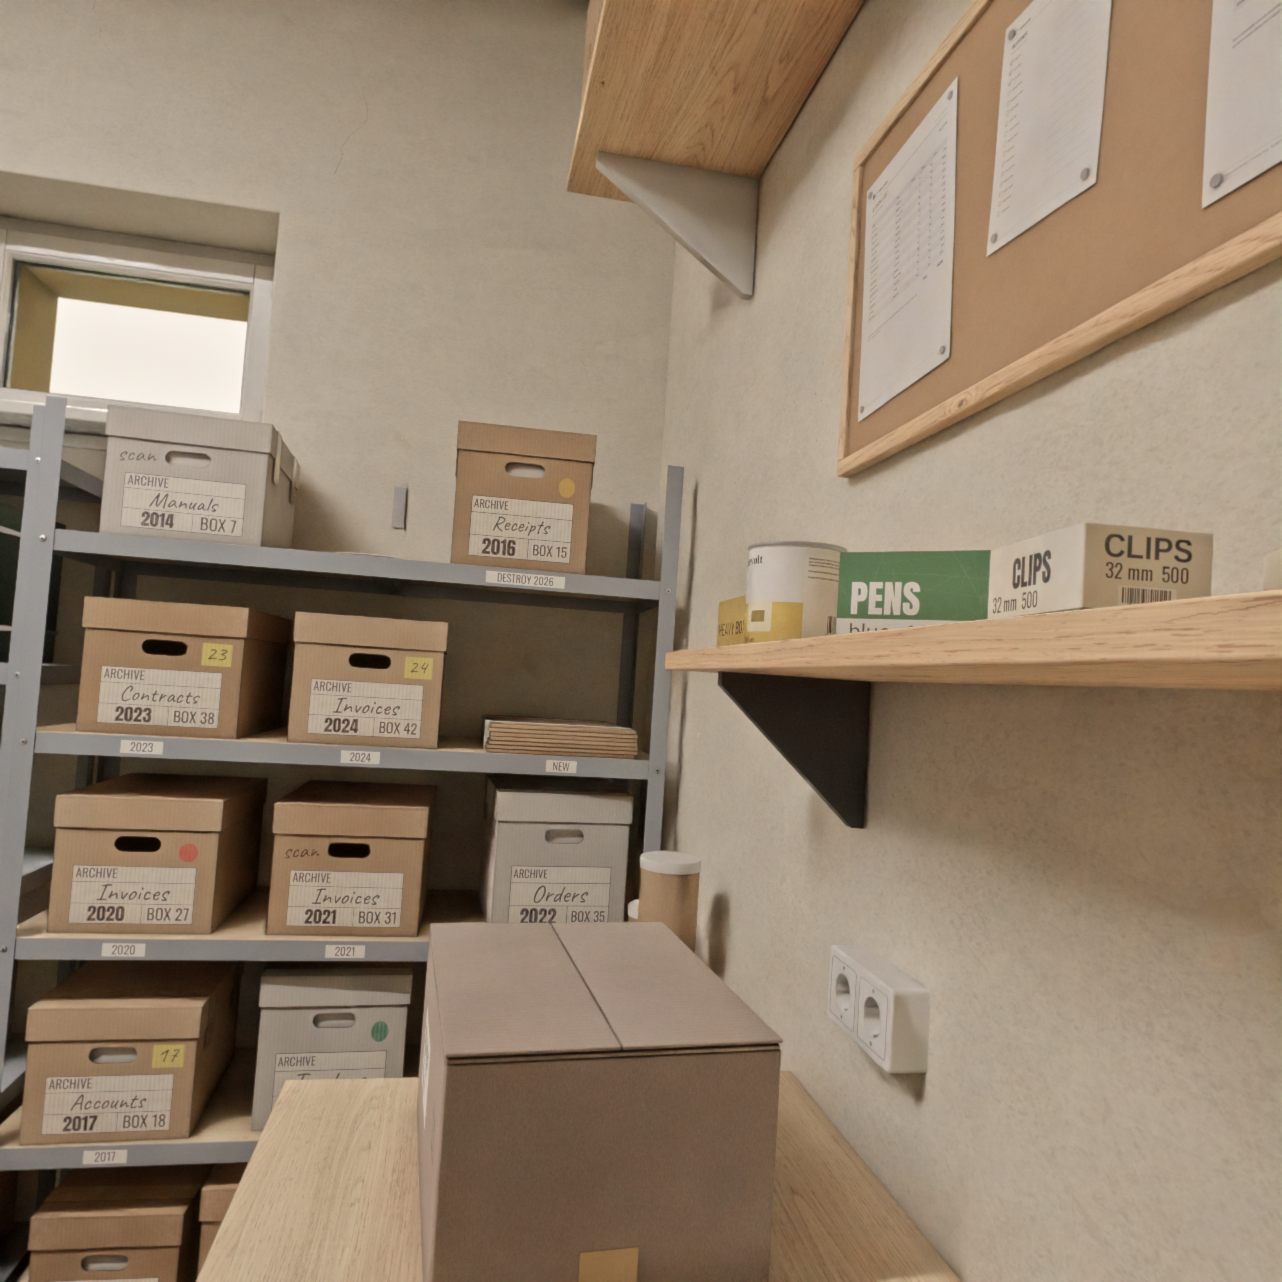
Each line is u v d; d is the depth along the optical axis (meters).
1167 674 0.405
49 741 1.661
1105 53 0.689
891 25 1.120
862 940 1.018
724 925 1.530
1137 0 0.660
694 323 2.089
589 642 2.304
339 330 2.212
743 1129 0.739
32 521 1.738
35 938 1.646
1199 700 0.575
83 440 2.074
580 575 1.859
